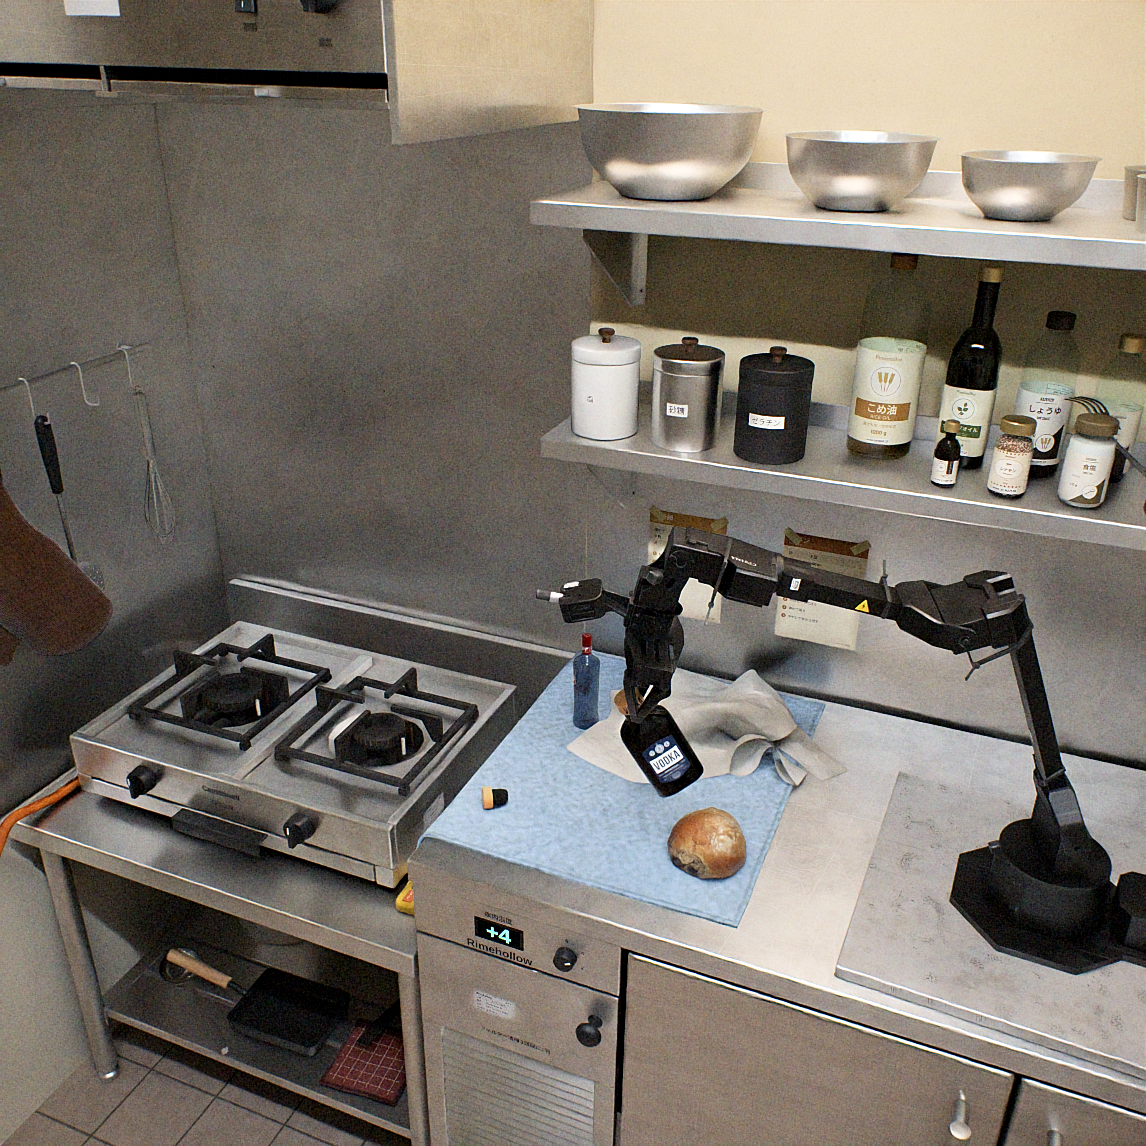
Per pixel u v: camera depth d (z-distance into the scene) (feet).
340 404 6.247
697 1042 4.358
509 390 5.785
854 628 5.569
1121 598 4.996
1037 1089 3.804
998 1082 3.856
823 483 4.564
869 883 4.418
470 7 3.868
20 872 6.028
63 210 5.499
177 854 5.484
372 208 5.663
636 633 3.879
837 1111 4.214
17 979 6.151
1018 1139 3.925
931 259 4.730
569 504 5.928
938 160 4.565
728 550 3.696
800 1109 4.287
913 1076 3.996
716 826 4.489
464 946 4.703
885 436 4.698
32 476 5.614
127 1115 6.447
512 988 4.678
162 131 5.967
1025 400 4.502
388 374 6.039
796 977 4.041
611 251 4.865
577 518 5.944
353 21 3.509
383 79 4.512
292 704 5.981
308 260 5.940
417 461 6.201
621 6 4.801
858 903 4.314
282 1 3.575
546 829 4.762
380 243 5.728
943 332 4.832
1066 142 4.363
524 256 5.445
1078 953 4.053
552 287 5.454
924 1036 3.901
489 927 4.572
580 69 4.816
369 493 6.427
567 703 5.673
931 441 5.020
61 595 5.445
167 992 6.568
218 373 6.499
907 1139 4.132
